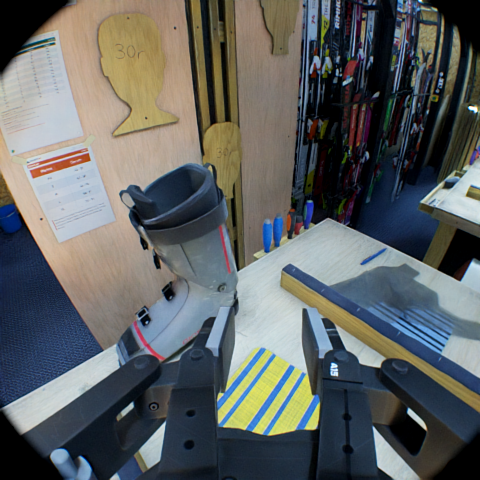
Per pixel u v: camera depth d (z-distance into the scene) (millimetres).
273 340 582
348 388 74
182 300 510
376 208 2925
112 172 838
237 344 576
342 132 1758
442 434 57
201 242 425
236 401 474
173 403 64
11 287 2003
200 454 50
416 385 72
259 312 646
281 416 450
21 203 691
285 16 971
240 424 441
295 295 680
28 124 618
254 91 1064
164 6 701
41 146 664
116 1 612
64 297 1927
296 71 1160
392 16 1527
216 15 815
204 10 794
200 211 399
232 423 442
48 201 739
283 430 430
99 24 618
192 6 752
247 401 474
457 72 3159
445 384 441
